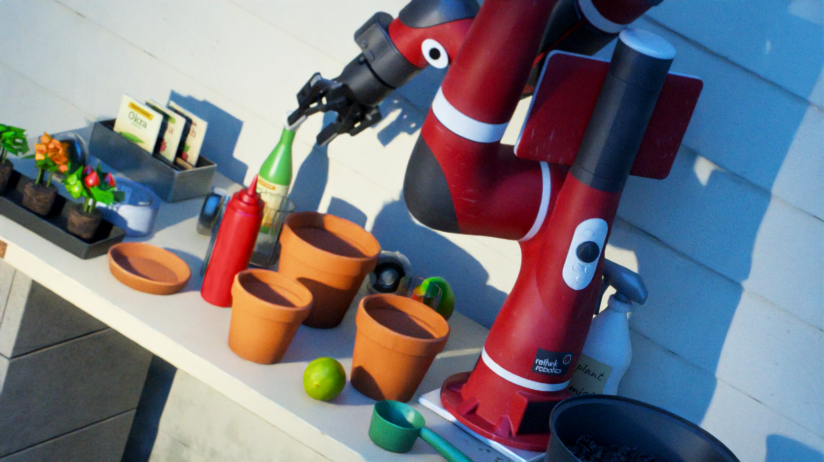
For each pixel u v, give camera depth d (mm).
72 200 3769
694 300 3774
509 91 3334
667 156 3542
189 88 4085
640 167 3531
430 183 3412
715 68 3663
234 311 3501
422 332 3605
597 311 3699
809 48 3588
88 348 3924
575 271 3497
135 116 3899
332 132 3759
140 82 4123
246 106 4037
